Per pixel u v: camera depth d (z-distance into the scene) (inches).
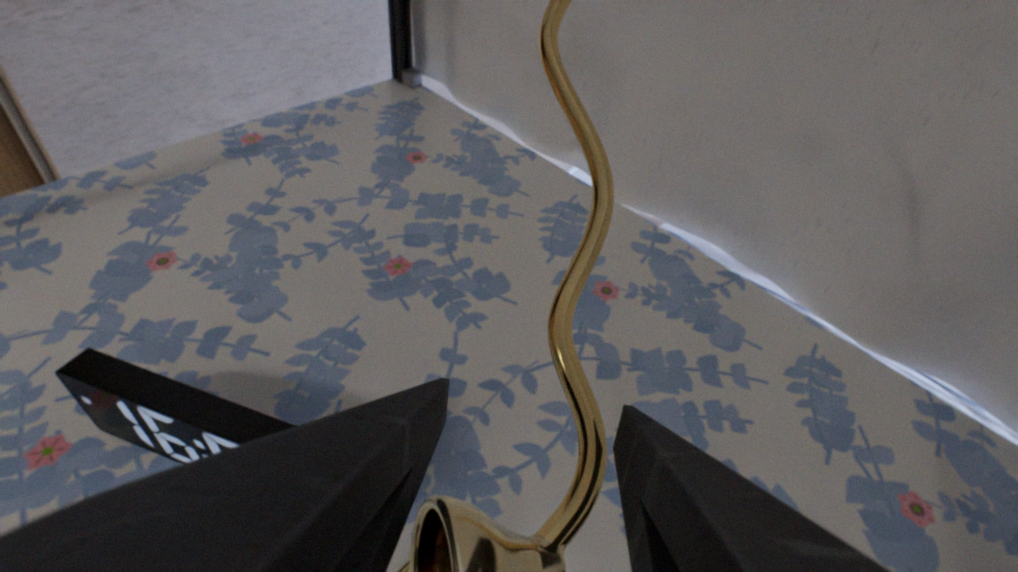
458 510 3.43
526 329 16.84
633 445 3.58
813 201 17.17
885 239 15.77
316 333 16.00
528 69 22.65
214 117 40.09
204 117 39.59
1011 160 12.84
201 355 15.09
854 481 14.15
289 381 14.77
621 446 3.85
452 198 21.19
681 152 19.34
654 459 3.17
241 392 14.40
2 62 30.07
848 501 13.74
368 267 18.12
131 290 16.50
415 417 3.19
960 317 15.45
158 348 15.12
